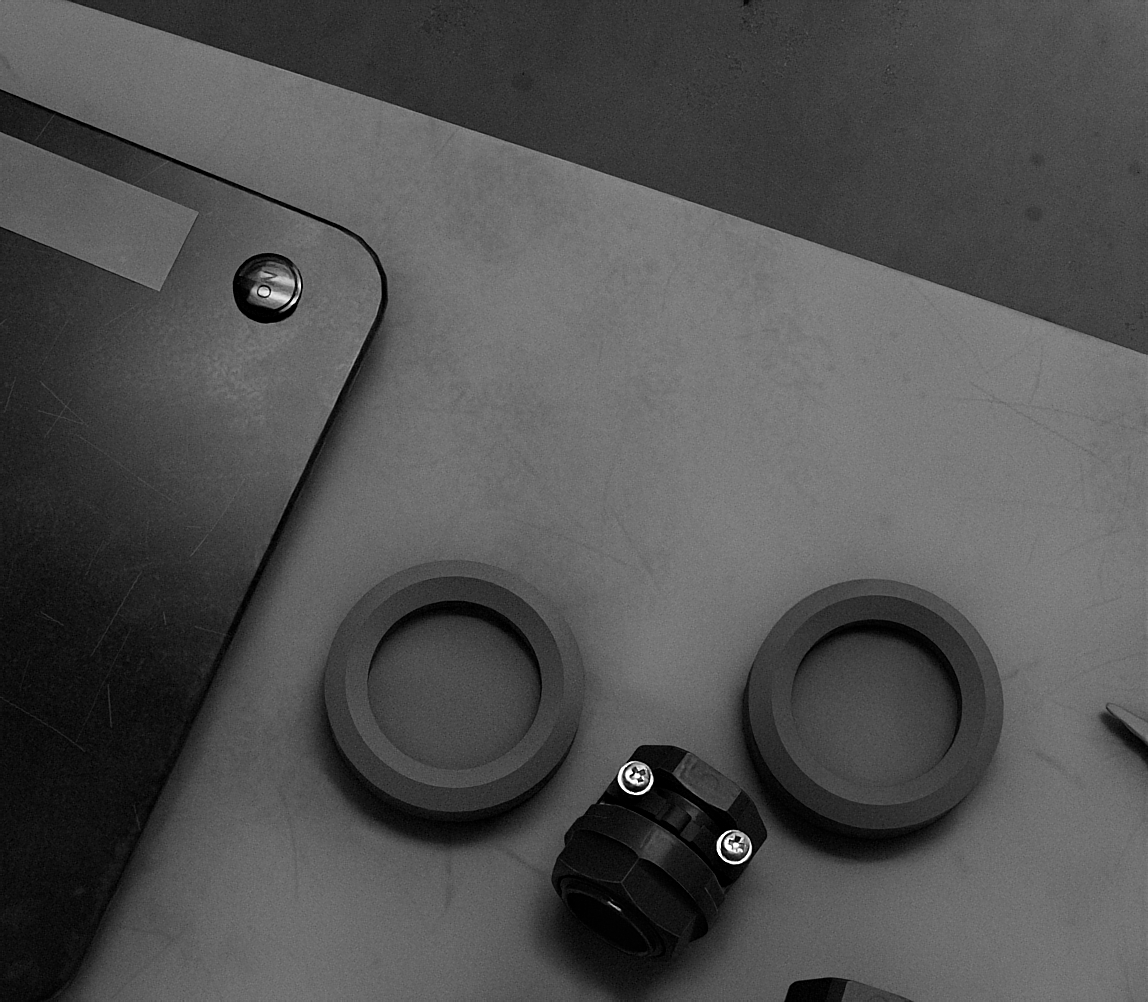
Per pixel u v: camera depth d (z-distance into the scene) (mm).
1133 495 755
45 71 776
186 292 741
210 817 720
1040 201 1758
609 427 754
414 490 747
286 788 723
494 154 775
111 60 778
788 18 1786
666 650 737
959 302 769
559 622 721
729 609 741
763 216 1746
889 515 751
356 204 769
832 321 766
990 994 715
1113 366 766
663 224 771
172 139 772
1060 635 743
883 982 715
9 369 732
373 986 709
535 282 765
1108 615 745
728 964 715
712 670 737
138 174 749
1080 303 1740
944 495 753
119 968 708
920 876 723
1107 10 1799
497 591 721
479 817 718
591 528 746
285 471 728
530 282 765
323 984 709
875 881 723
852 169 1758
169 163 751
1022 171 1763
